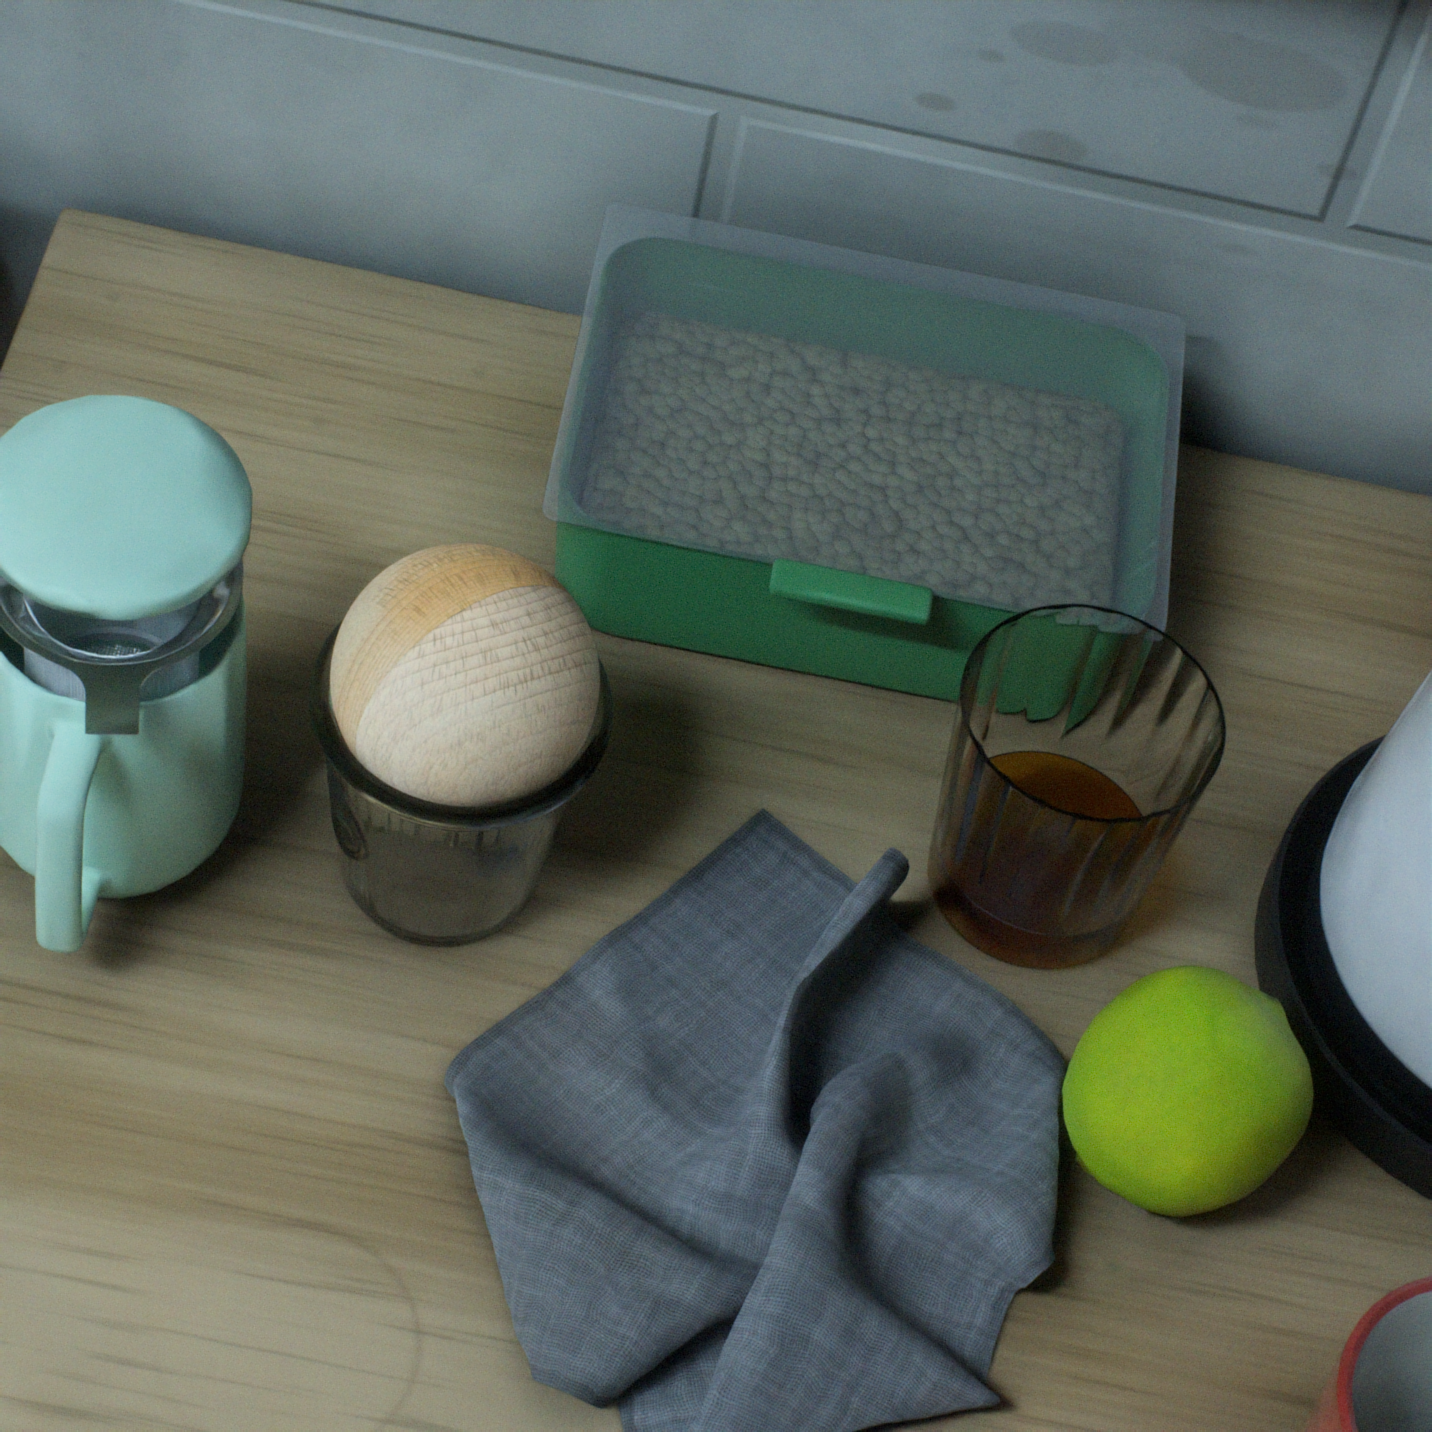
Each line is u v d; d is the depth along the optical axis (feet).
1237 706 3.802
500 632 3.169
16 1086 3.308
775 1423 3.147
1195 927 3.616
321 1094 3.350
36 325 3.881
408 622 3.174
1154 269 3.864
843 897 3.570
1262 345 3.928
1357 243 3.792
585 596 3.676
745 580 3.606
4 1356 3.143
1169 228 3.815
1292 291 3.859
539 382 3.938
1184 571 3.907
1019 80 3.687
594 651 3.261
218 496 3.132
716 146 3.820
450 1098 3.368
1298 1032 3.490
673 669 3.720
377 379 3.906
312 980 3.425
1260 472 4.015
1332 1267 3.397
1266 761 3.761
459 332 3.966
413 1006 3.424
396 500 3.805
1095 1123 3.300
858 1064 3.396
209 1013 3.386
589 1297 3.185
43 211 4.047
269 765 3.571
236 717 3.317
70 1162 3.268
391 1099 3.358
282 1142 3.313
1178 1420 3.273
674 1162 3.345
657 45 3.723
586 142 3.843
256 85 3.850
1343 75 3.619
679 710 3.689
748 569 3.590
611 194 3.897
